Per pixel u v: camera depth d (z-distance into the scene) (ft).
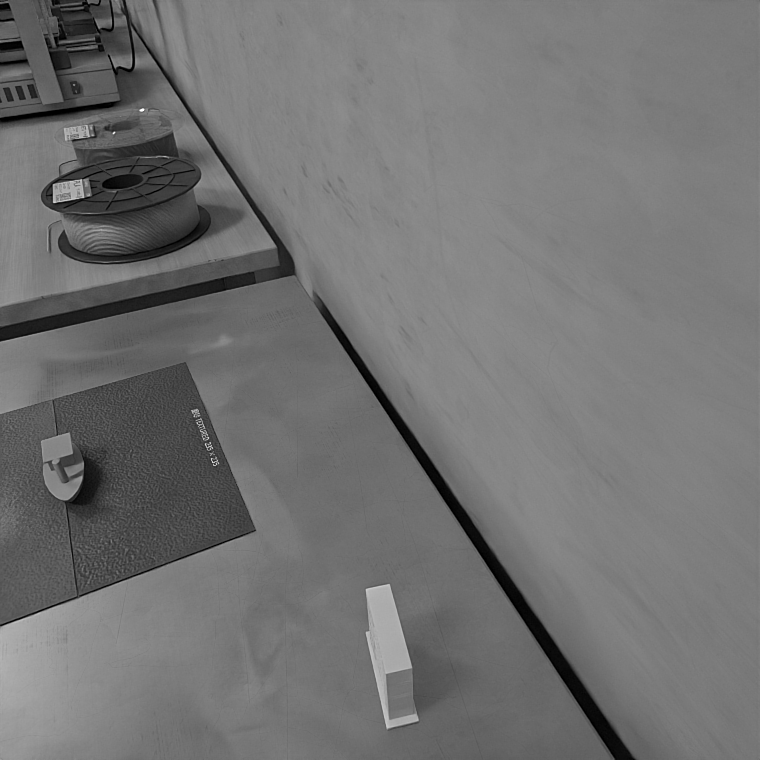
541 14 0.912
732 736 0.939
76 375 2.109
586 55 0.851
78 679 1.300
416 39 1.274
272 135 2.624
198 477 1.719
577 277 0.994
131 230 2.691
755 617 0.834
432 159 1.347
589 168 0.903
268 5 2.181
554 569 1.322
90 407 1.970
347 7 1.554
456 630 1.348
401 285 1.709
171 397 1.991
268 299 2.435
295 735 1.197
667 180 0.780
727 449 0.803
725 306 0.749
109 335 2.288
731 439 0.793
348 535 1.553
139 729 1.218
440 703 1.231
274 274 3.413
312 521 1.591
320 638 1.347
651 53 0.752
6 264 2.758
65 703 1.263
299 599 1.421
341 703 1.240
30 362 2.178
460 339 1.453
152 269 2.664
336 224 2.116
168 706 1.249
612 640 1.182
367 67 1.537
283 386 2.016
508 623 1.355
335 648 1.328
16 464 1.789
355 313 2.183
